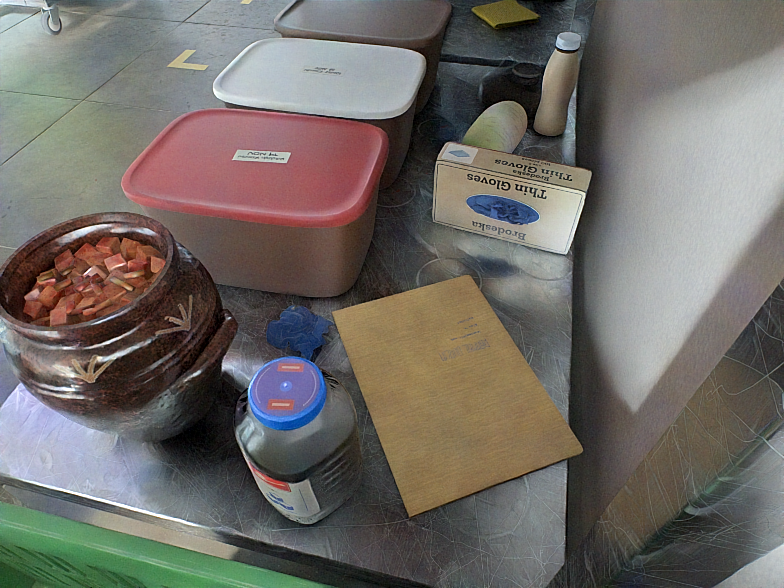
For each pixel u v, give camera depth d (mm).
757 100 360
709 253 395
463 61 1289
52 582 359
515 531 540
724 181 390
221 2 2082
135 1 2102
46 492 595
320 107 802
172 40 1848
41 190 1274
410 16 1038
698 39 506
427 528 543
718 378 188
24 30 1923
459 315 727
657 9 694
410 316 727
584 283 872
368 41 972
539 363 678
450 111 1103
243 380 666
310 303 751
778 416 149
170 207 653
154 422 542
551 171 753
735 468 170
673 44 590
